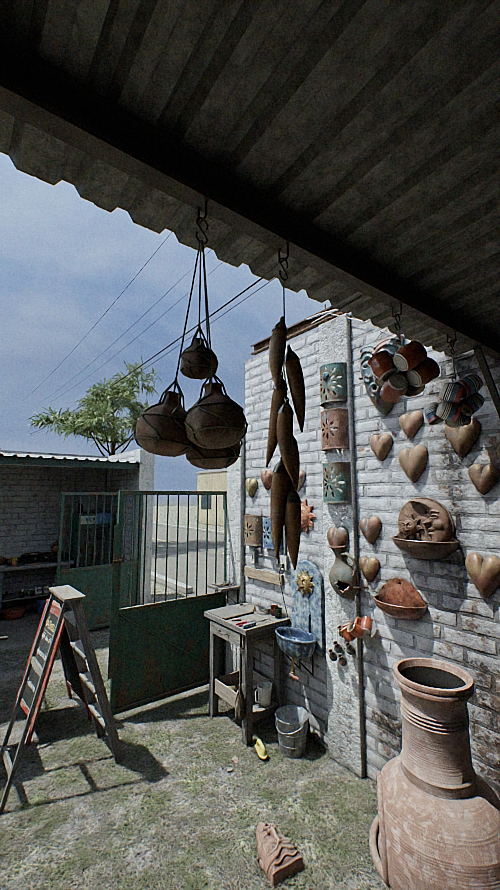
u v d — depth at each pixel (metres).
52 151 0.891
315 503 3.115
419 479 2.441
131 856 2.012
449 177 1.037
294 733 2.749
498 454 2.069
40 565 6.023
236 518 3.863
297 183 1.022
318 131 0.915
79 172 0.973
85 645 2.637
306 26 0.713
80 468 7.049
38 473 6.621
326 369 2.945
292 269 1.410
